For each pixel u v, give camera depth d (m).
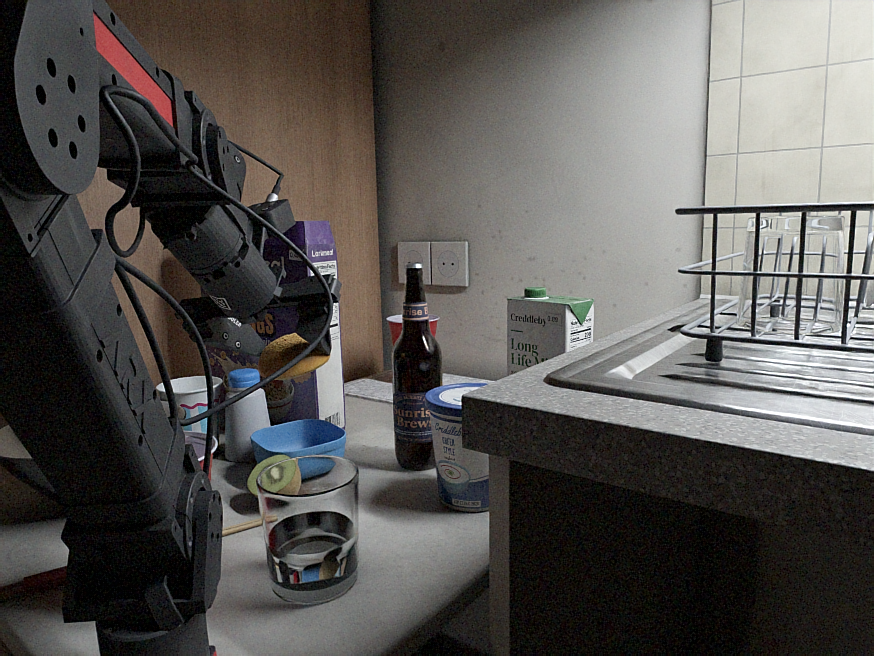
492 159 1.064
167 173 0.402
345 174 1.138
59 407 0.263
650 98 0.885
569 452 0.362
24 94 0.178
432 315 1.101
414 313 0.684
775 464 0.292
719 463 0.309
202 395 0.738
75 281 0.239
